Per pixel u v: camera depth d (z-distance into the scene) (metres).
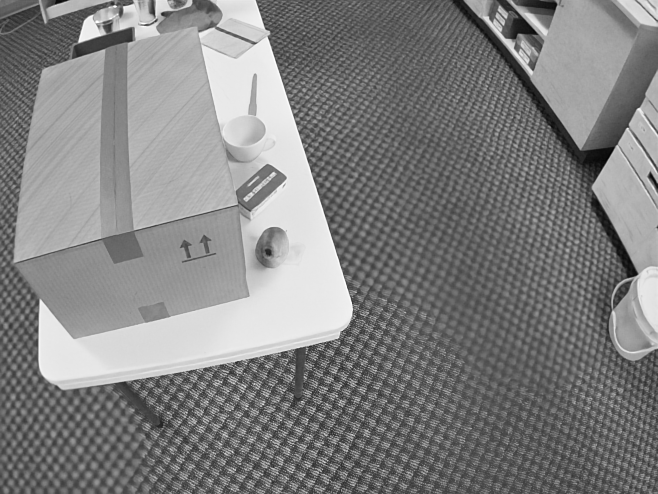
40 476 1.230
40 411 1.358
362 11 2.777
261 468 1.341
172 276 0.715
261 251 0.822
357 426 1.432
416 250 1.809
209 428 1.400
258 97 1.135
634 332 1.461
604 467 1.322
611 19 1.606
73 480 1.245
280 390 1.487
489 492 1.305
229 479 1.314
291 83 2.320
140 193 0.639
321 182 1.969
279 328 0.811
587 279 1.771
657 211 1.539
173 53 0.825
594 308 1.694
